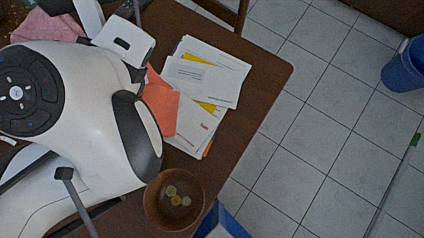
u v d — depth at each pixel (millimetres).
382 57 1435
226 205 1254
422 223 1219
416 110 1356
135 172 224
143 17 661
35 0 678
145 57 307
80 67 188
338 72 1417
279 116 1360
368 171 1283
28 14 633
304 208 1244
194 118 581
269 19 1507
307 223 1227
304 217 1234
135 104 239
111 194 236
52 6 309
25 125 167
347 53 1445
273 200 1256
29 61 163
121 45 295
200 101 595
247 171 1292
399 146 1311
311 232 1217
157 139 268
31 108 167
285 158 1305
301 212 1240
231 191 1270
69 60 180
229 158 568
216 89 600
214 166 564
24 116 166
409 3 1230
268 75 616
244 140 578
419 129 1331
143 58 304
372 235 1167
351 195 1256
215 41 641
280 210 1244
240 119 590
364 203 1246
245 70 613
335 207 1243
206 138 574
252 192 1267
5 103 166
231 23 769
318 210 1241
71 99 172
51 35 612
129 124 221
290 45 1463
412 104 1365
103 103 207
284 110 1368
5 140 584
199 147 569
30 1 677
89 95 190
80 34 642
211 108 590
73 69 179
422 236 1205
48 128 170
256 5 1532
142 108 253
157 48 638
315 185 1270
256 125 586
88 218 224
